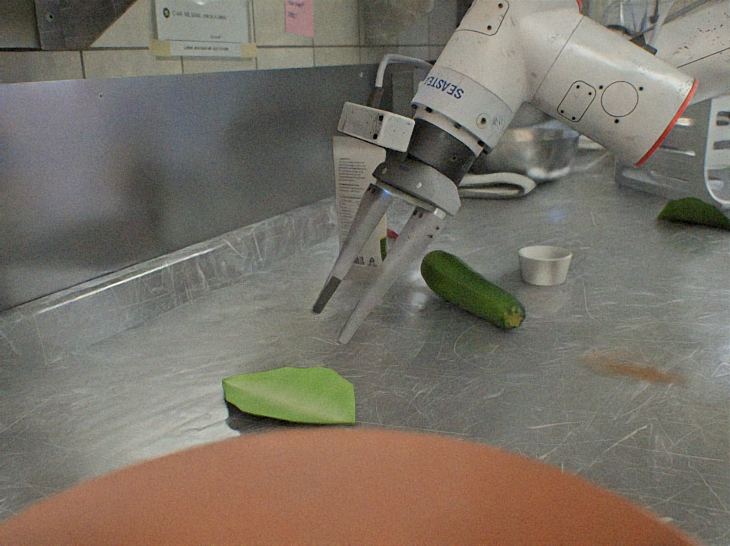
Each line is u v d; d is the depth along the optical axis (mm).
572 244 1099
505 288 906
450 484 205
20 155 695
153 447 559
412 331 775
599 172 1718
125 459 543
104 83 773
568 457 527
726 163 1314
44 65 708
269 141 1045
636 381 644
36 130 707
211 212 951
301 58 1095
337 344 747
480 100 563
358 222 640
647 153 564
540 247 954
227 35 938
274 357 719
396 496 211
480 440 554
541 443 547
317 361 707
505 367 680
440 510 207
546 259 893
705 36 617
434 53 1526
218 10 917
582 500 183
